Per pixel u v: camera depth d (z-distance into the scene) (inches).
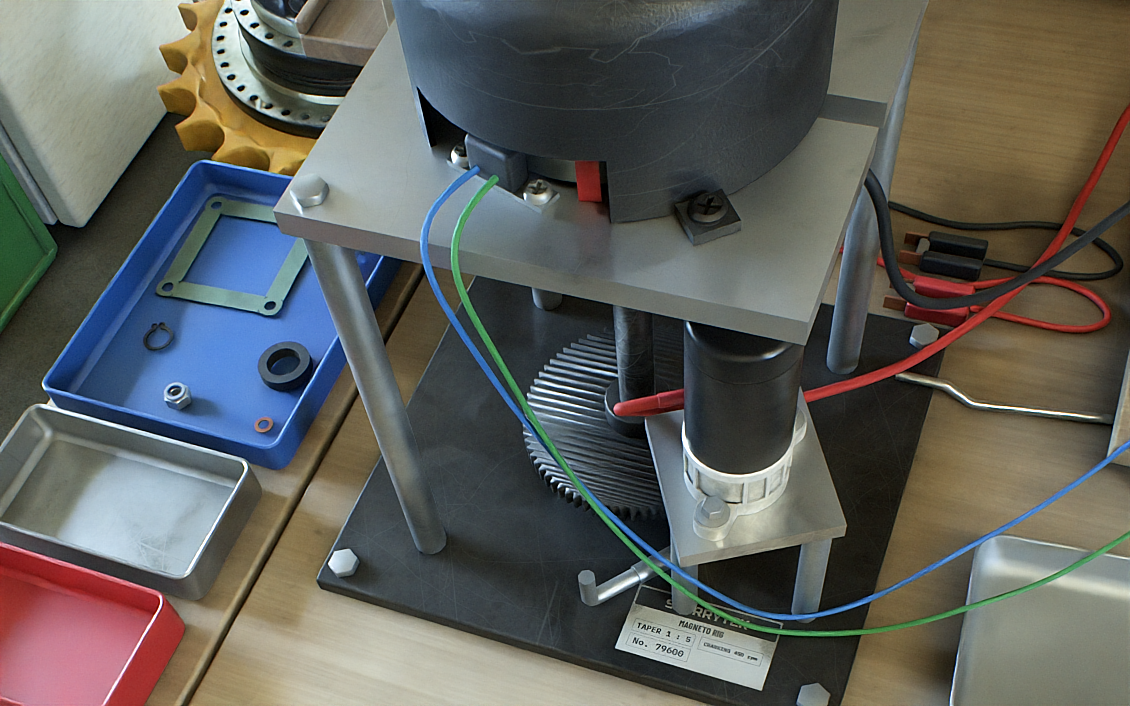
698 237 14.60
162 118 83.34
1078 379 23.94
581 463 22.35
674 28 12.80
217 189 29.08
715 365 16.10
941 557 22.40
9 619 23.88
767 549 19.00
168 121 85.74
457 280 15.26
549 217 15.21
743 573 22.24
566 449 22.53
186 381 26.33
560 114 13.73
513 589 22.61
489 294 26.17
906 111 27.98
